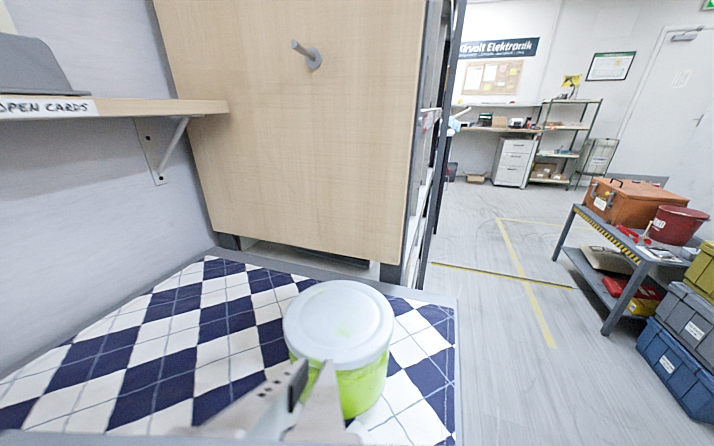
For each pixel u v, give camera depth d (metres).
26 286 0.282
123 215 0.361
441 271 1.947
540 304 1.629
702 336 1.019
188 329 0.304
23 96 0.180
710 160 1.433
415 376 0.252
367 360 0.188
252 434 0.087
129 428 0.211
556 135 3.967
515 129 3.612
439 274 1.912
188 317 0.321
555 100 3.467
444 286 1.785
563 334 1.415
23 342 0.286
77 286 0.324
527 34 3.605
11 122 0.256
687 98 3.365
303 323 0.212
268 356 0.271
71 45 0.288
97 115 0.218
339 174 0.346
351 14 0.267
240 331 0.301
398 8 0.252
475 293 1.720
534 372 1.210
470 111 4.201
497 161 4.005
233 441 0.064
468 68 3.969
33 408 0.223
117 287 0.367
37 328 0.295
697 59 3.202
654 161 3.725
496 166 4.022
